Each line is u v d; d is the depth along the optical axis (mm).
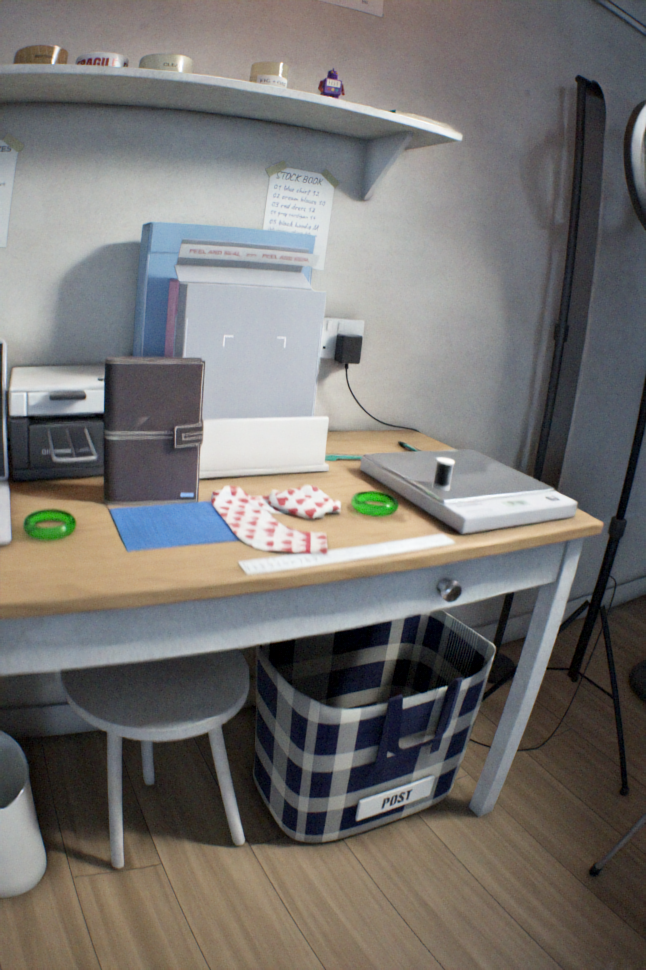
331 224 1264
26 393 873
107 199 1040
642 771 1349
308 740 1019
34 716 1279
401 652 1419
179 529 817
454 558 859
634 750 1436
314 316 1032
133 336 1155
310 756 1027
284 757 1085
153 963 778
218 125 1083
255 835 1136
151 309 1043
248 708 1555
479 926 920
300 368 1051
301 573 747
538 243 1535
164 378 842
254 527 848
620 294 1519
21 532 744
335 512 940
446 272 1432
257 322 990
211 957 816
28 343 1061
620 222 1443
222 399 1005
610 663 1348
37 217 990
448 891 1014
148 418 851
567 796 1282
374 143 1207
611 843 1114
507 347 1592
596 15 1380
